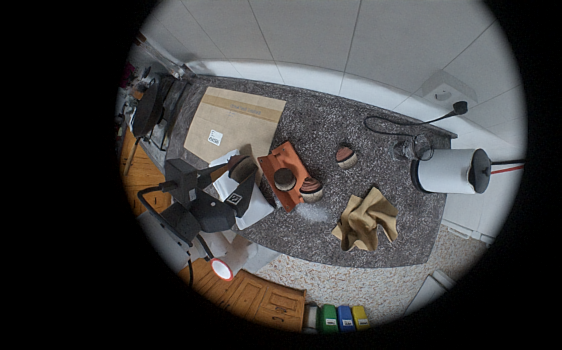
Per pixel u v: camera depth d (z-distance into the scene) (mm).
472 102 163
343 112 429
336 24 174
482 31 71
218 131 406
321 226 328
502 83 105
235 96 446
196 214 91
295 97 445
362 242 236
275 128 409
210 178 173
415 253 277
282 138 404
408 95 292
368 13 139
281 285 813
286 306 525
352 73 287
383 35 167
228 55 303
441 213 316
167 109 431
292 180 311
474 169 164
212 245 272
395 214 310
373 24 154
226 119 419
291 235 317
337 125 416
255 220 292
